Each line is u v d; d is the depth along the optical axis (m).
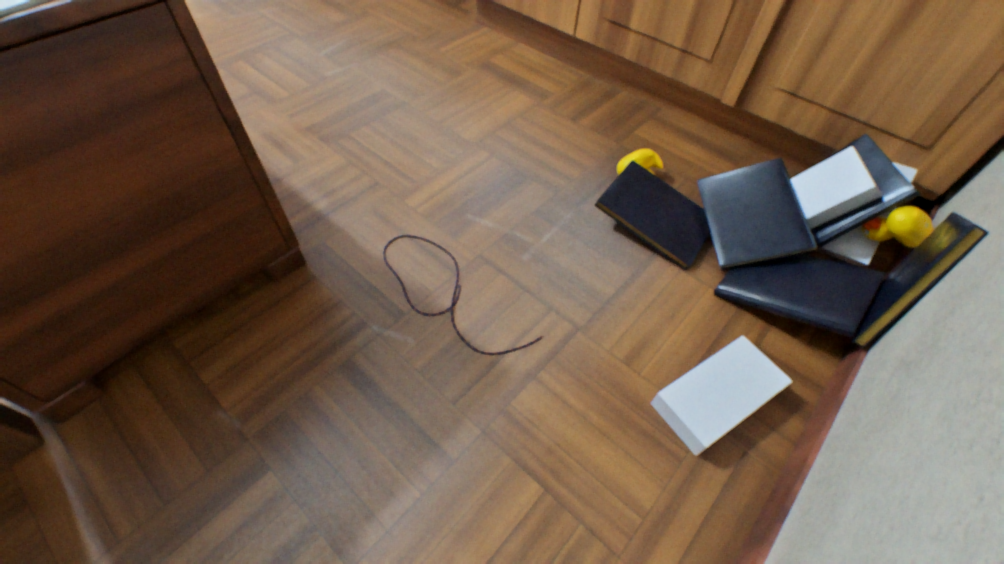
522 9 1.251
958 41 0.730
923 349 0.544
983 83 0.739
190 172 0.618
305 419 0.697
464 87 1.239
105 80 0.498
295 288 0.839
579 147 1.099
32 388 0.622
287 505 0.627
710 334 0.802
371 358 0.760
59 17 0.442
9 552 0.587
